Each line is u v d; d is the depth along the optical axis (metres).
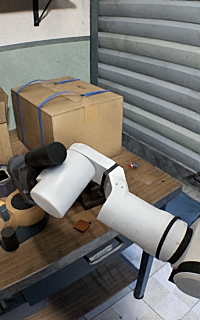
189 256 0.314
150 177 0.825
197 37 0.735
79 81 0.983
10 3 0.864
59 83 0.948
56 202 0.361
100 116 0.798
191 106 0.855
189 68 0.816
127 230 0.362
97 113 0.784
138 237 0.358
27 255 0.554
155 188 0.777
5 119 0.794
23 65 1.029
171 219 0.362
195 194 0.942
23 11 0.915
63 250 0.573
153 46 0.892
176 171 1.012
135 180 0.812
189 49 0.781
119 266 1.161
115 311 1.148
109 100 0.795
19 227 0.625
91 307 0.971
